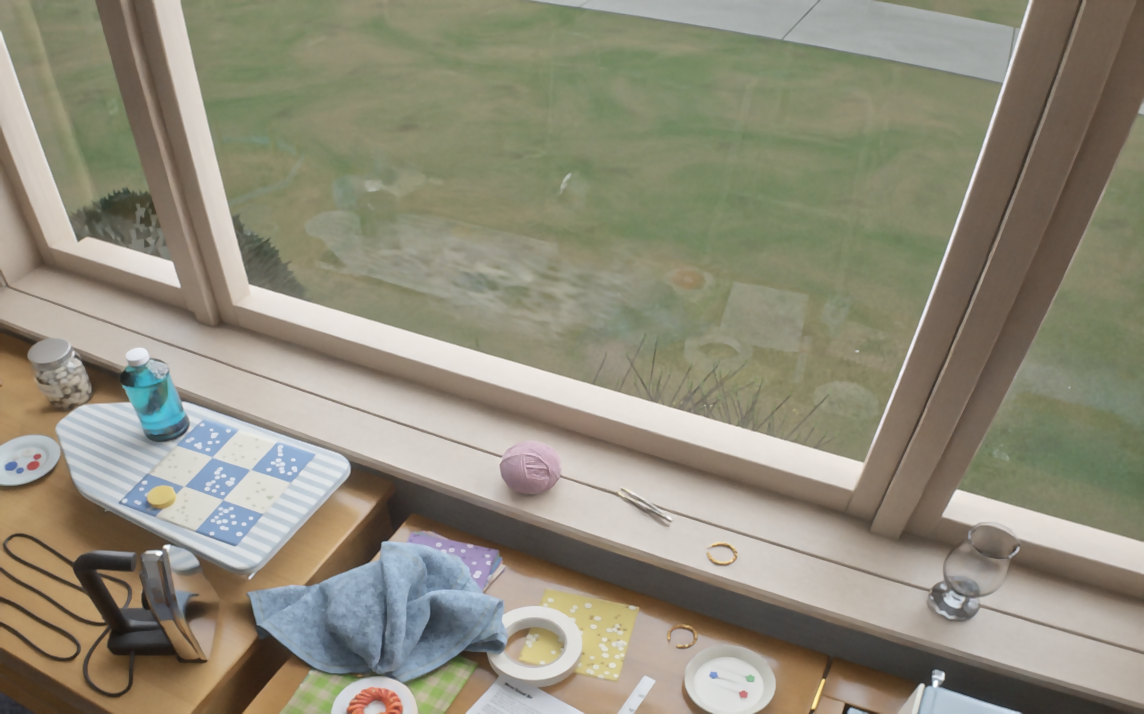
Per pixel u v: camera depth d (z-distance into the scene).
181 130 1.278
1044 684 1.025
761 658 1.123
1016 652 1.049
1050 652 1.047
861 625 1.093
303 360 1.482
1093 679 1.013
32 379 1.523
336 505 1.315
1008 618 1.090
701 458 1.281
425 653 1.122
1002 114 0.794
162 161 1.311
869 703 1.084
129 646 1.078
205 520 1.189
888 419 1.092
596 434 1.341
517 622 1.156
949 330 0.973
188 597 1.031
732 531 1.215
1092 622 1.080
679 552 1.181
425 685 1.100
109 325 1.550
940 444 1.057
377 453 1.316
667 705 1.086
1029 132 0.794
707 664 1.129
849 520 1.225
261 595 1.156
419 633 1.109
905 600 1.117
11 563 1.202
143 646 1.079
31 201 1.587
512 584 1.233
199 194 1.357
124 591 1.176
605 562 1.393
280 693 1.085
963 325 0.939
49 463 1.347
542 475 1.224
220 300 1.521
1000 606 1.106
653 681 1.112
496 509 1.253
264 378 1.451
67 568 1.201
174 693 1.056
